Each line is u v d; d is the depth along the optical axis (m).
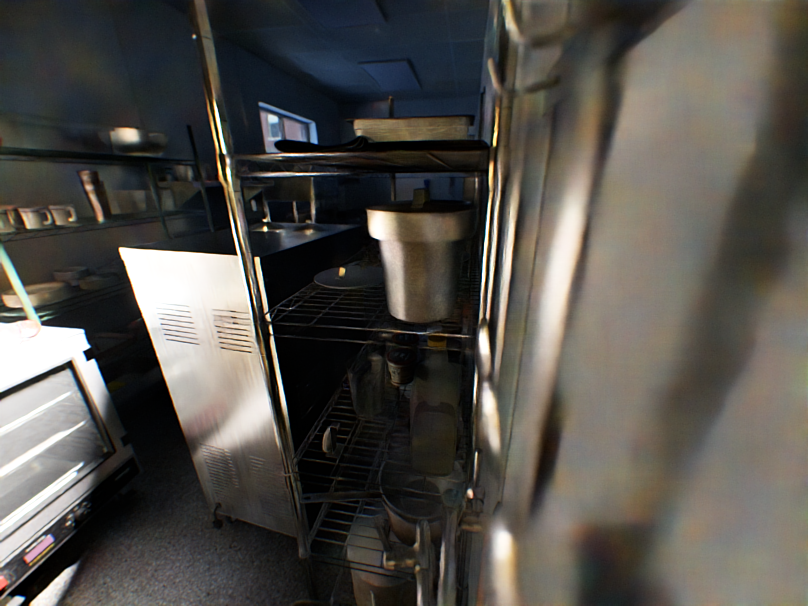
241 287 0.937
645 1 0.139
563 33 0.171
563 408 0.225
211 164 2.661
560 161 0.090
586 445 0.182
